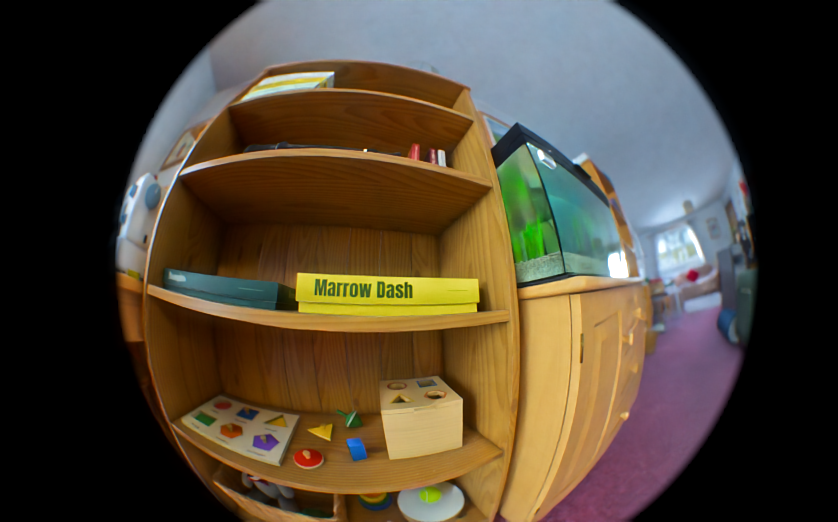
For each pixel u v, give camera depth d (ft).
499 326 1.016
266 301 0.634
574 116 3.333
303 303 0.742
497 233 1.088
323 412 1.115
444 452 0.797
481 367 1.124
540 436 0.740
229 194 0.723
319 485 0.324
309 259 1.413
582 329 0.732
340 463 0.564
